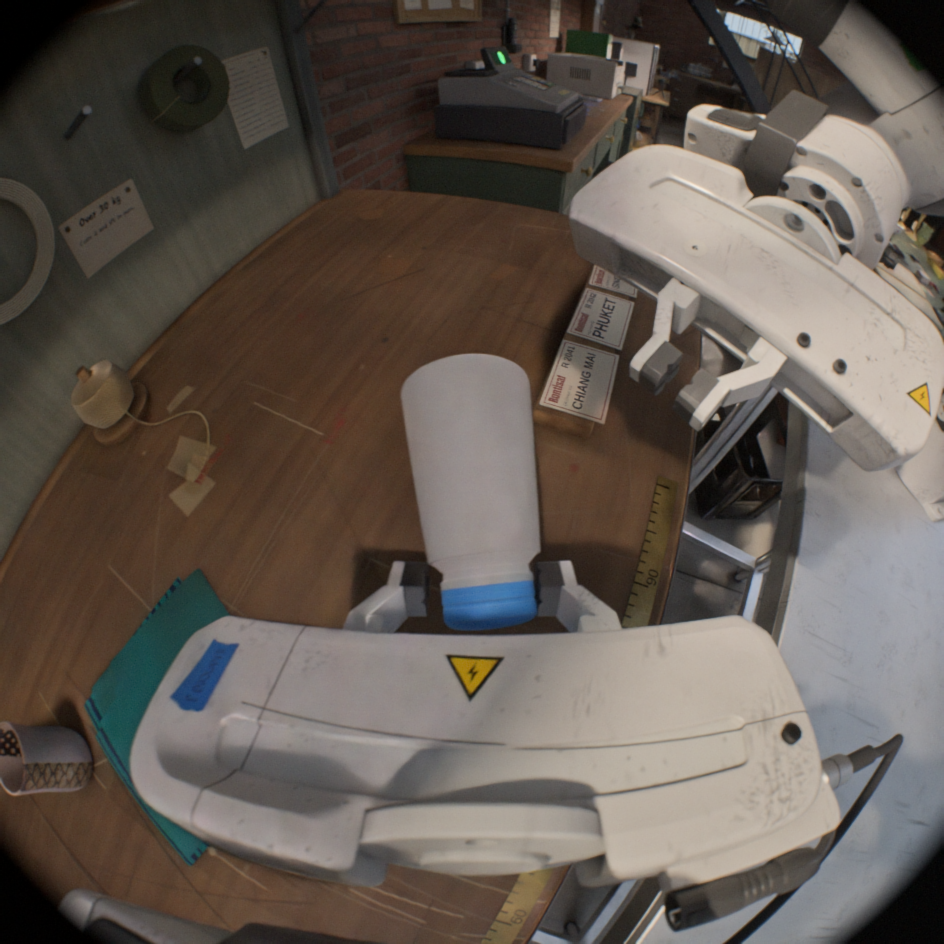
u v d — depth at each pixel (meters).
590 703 0.093
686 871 0.056
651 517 0.337
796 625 0.267
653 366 0.149
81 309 0.365
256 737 0.083
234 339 0.485
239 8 0.300
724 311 0.150
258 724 0.087
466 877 0.197
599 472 0.363
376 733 0.086
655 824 0.061
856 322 0.111
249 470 0.376
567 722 0.088
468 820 0.057
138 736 0.068
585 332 0.427
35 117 0.171
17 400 0.311
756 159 0.132
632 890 0.687
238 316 0.512
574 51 1.515
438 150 0.897
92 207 0.313
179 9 0.228
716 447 0.792
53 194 0.252
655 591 0.304
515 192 0.946
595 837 0.060
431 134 0.959
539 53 1.390
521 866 0.064
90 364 0.410
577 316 0.441
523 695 0.097
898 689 0.215
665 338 0.149
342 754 0.082
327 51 0.531
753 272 0.132
